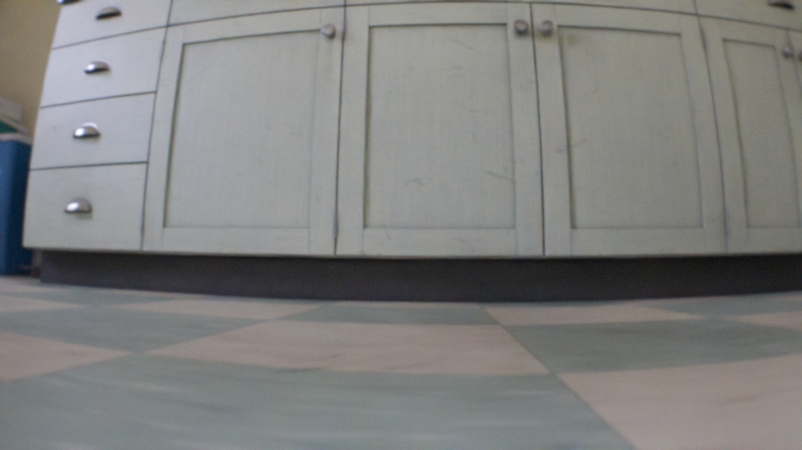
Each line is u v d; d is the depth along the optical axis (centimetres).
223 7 113.5
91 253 118.0
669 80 102.0
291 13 111.4
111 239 109.2
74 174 112.5
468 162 104.1
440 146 105.0
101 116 113.6
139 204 109.4
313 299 111.1
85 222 110.5
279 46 111.4
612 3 104.5
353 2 110.1
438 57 107.4
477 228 102.3
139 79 113.6
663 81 102.1
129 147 111.5
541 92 103.6
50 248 113.1
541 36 105.0
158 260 115.7
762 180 97.2
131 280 115.9
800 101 97.3
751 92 99.7
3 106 167.0
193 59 113.4
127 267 116.4
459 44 107.3
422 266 109.7
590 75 103.8
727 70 100.1
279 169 107.8
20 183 149.5
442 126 105.5
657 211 99.1
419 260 109.9
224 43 113.0
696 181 98.9
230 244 106.1
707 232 96.7
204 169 109.6
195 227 108.2
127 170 110.8
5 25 198.8
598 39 104.6
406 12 108.6
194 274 114.4
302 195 106.6
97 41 116.8
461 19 107.2
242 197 107.9
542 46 104.8
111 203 110.3
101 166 111.8
